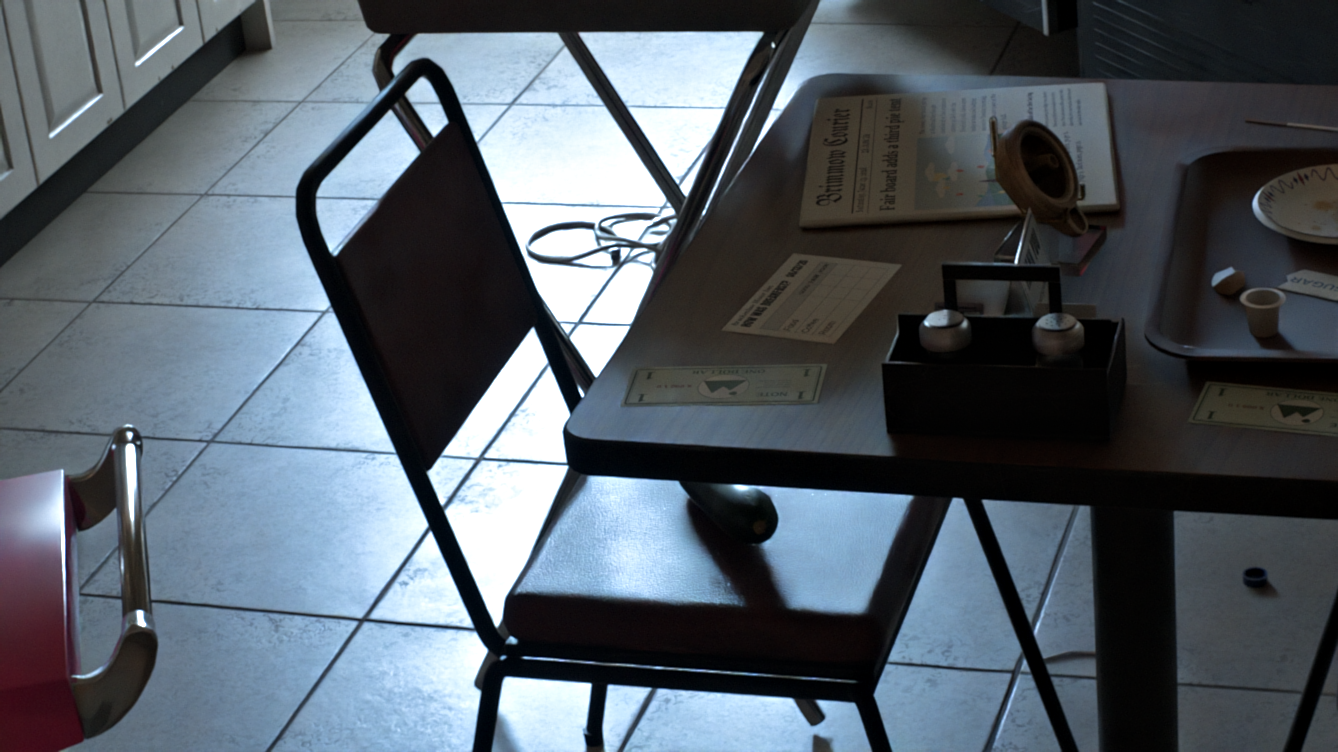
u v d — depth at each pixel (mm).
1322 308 2265
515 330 2765
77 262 4508
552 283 4246
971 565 3415
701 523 2647
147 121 4962
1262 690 3115
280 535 3654
